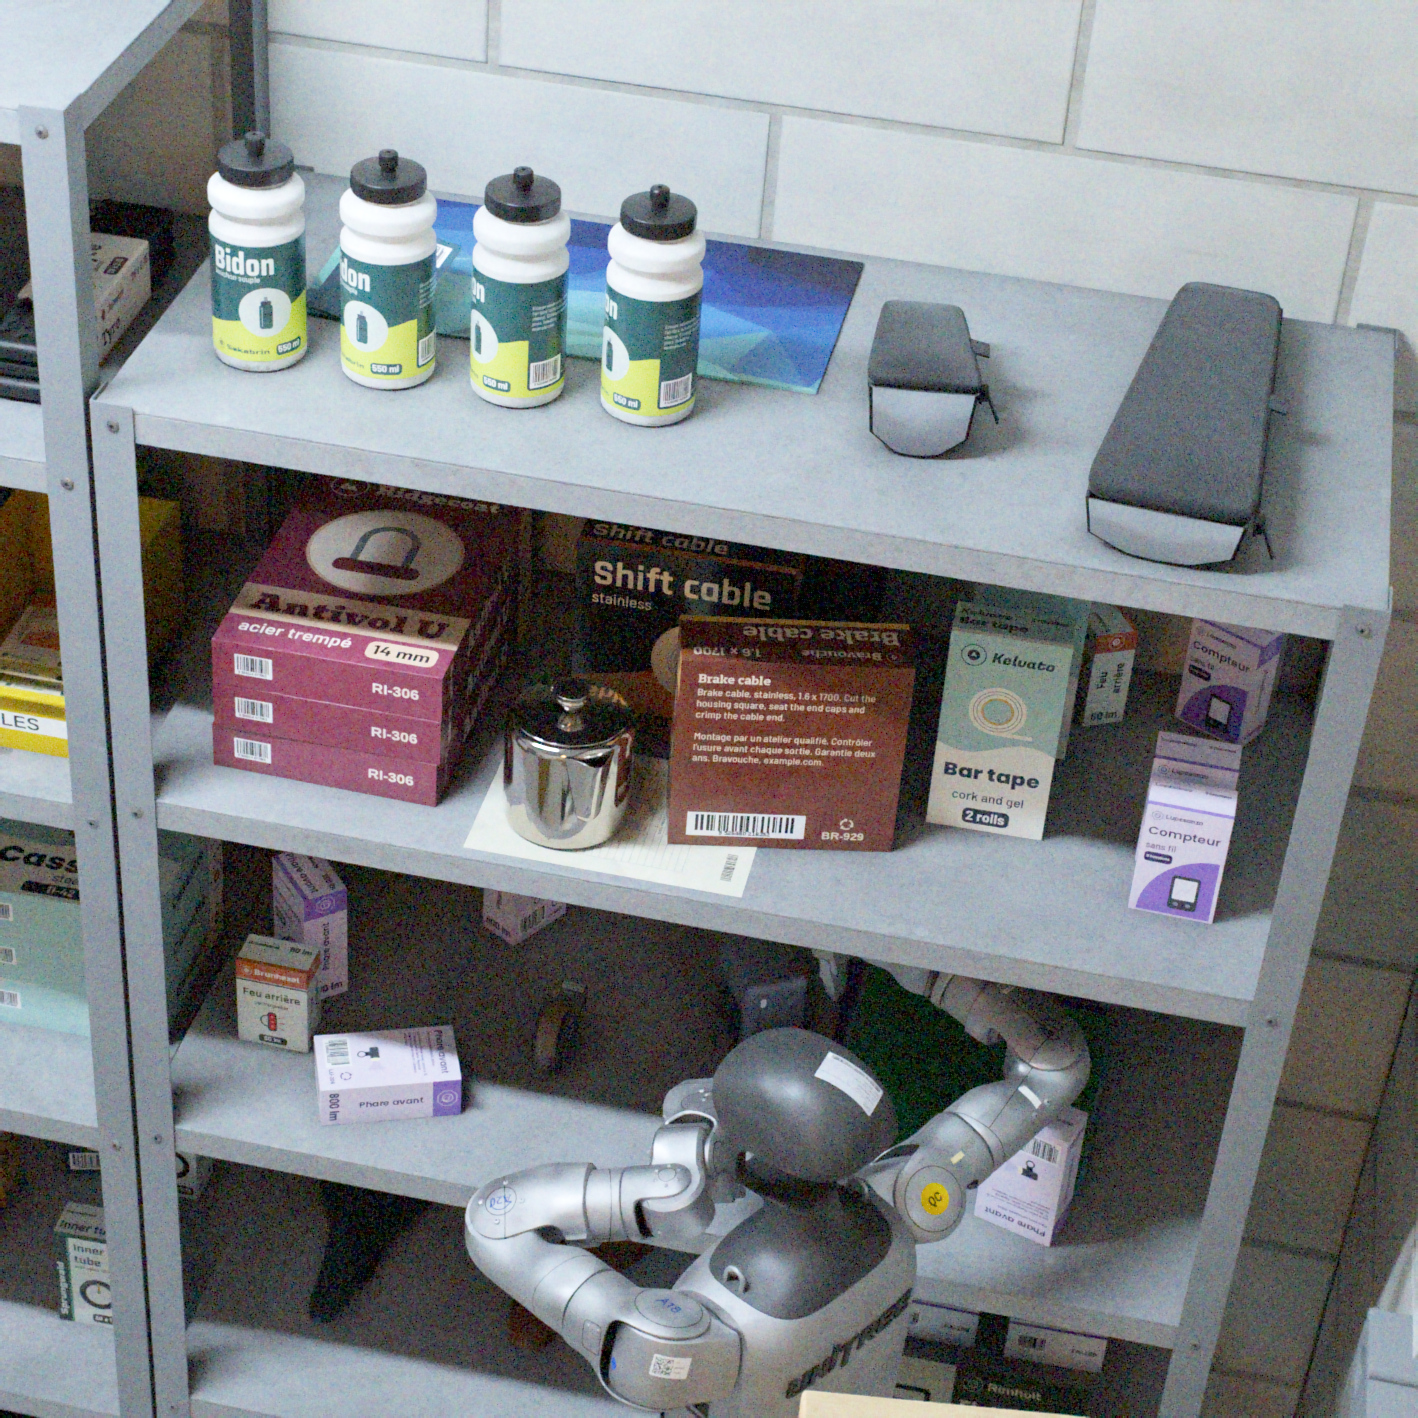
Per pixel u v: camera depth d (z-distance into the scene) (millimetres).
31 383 2348
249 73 2562
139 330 2470
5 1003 2797
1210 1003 2343
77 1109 2719
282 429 2233
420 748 2443
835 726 2383
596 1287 2277
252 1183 3206
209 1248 3124
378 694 2422
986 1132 2429
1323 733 2175
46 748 2533
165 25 2290
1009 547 2154
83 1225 2972
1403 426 2518
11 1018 2807
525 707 2414
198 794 2472
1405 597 2611
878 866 2445
